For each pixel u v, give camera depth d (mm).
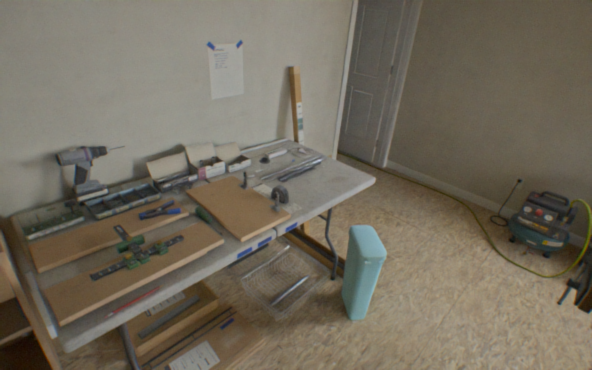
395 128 3523
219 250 1209
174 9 1452
